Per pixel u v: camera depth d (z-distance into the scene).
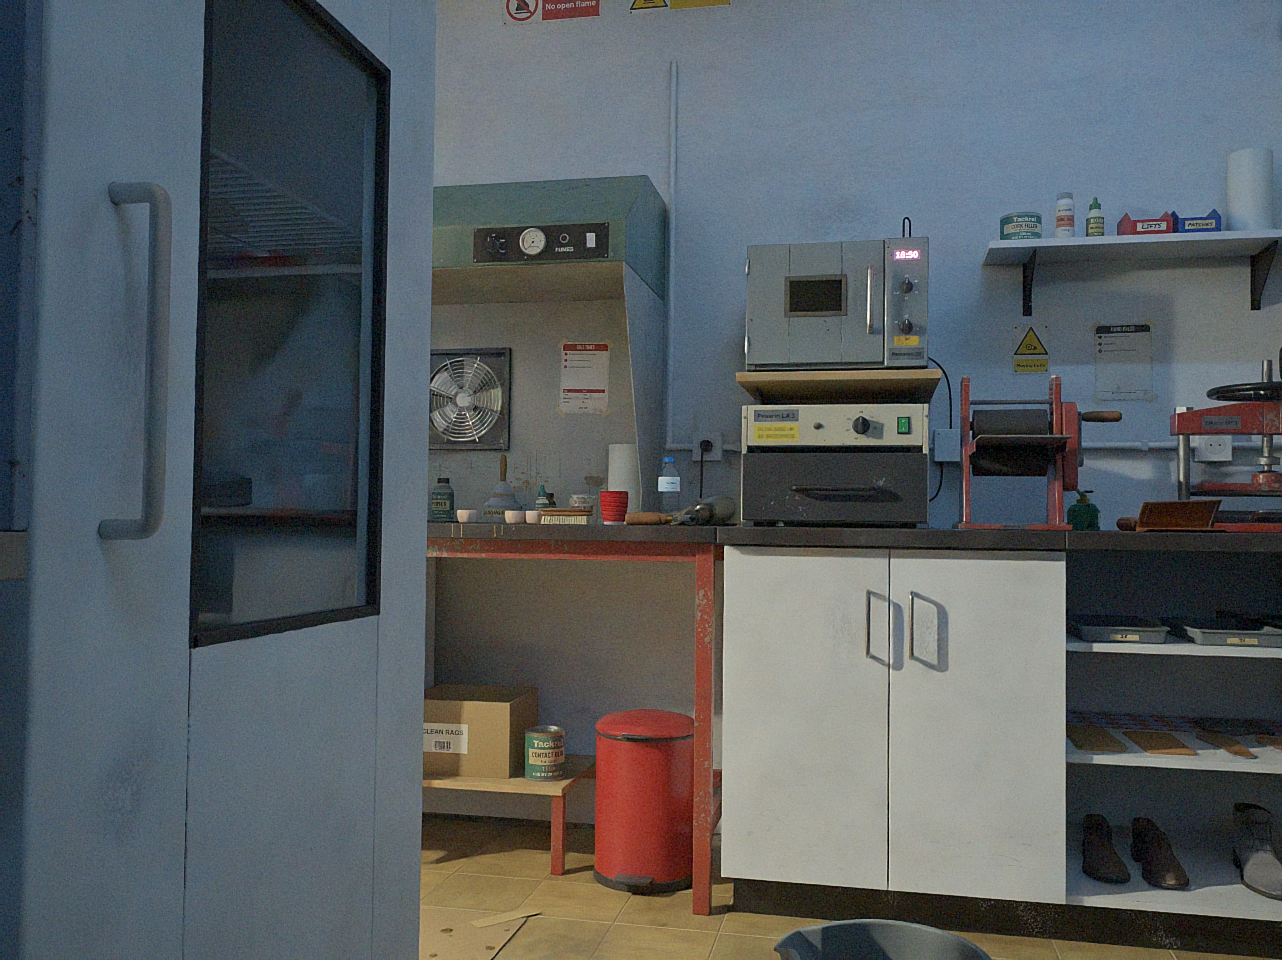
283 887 1.083
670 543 2.552
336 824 1.190
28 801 0.756
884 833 2.382
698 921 2.462
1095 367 2.959
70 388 0.793
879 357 2.673
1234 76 2.912
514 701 2.906
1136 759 2.309
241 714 1.009
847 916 2.470
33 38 0.677
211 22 0.956
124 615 0.851
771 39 3.175
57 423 0.780
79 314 0.801
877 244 2.683
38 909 0.765
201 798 0.950
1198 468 2.899
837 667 2.414
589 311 3.186
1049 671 2.322
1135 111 2.961
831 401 3.105
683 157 3.218
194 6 0.934
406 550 1.364
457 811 3.285
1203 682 2.835
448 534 2.614
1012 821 2.328
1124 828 2.840
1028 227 2.863
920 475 2.569
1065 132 2.997
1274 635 2.286
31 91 0.676
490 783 2.811
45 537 0.769
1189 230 2.754
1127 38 2.971
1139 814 2.857
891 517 2.580
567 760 3.090
